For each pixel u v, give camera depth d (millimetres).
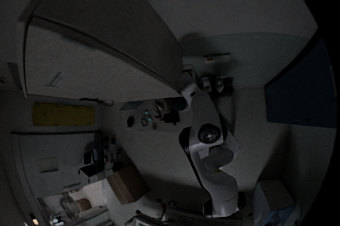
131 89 463
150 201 2067
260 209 529
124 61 226
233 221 831
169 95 581
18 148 1253
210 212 320
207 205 356
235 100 1374
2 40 235
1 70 522
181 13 372
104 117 3076
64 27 116
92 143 2817
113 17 192
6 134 1112
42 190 1481
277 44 311
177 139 1880
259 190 784
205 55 700
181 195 1708
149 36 312
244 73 872
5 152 1020
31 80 259
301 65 226
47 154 1805
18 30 66
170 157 1923
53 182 1767
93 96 608
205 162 624
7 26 181
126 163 2518
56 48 142
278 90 669
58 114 2152
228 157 541
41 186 1495
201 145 356
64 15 109
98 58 201
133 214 2313
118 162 2504
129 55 237
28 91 385
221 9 290
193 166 368
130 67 251
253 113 1195
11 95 1246
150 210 2040
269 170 893
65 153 2169
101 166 2150
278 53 378
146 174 2183
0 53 319
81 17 134
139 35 269
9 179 920
